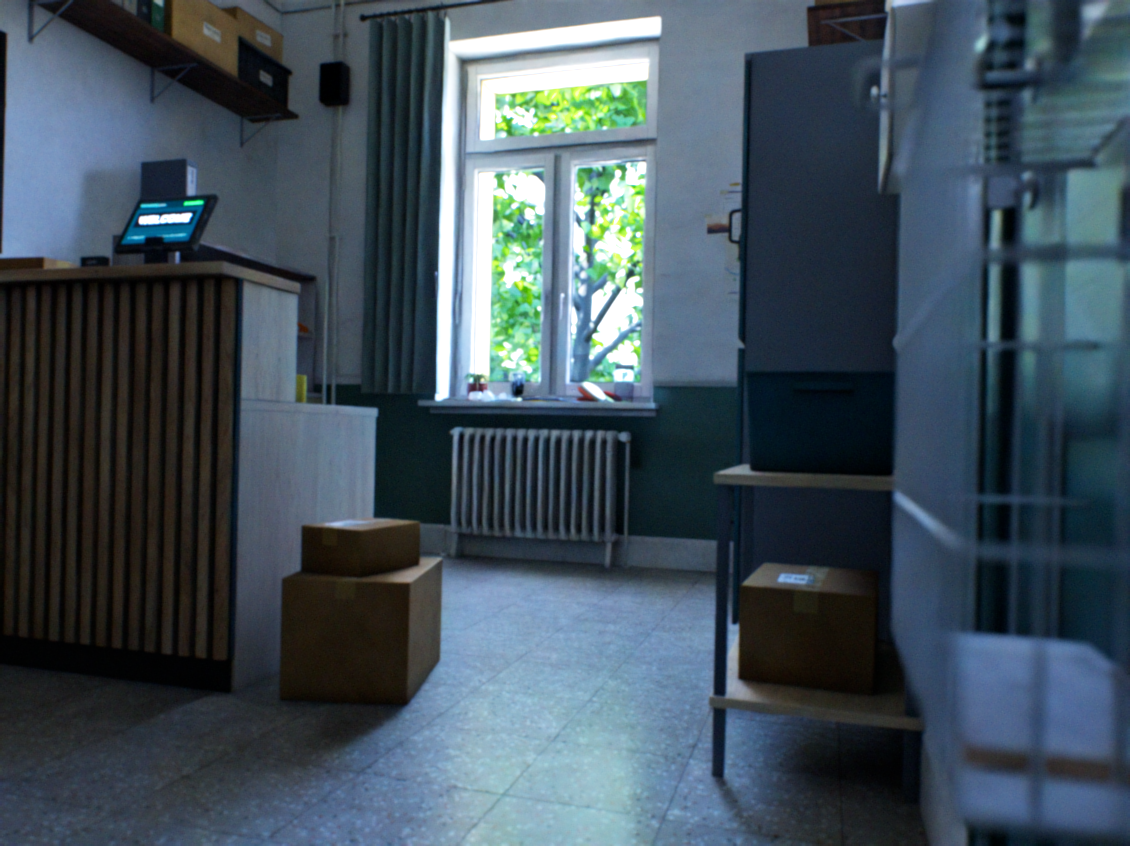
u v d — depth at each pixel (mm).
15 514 2350
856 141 2504
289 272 4674
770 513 2567
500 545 4649
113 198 3933
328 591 2130
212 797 1572
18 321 2351
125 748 1799
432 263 4662
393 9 4873
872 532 2483
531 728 1976
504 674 2409
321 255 4996
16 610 2358
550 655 2626
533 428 4612
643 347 4664
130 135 4020
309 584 2133
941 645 410
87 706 2058
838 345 2514
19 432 2355
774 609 1808
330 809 1534
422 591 2266
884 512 2474
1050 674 556
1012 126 593
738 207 4305
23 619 2339
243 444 2198
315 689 2131
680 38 4398
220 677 2189
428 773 1704
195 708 2062
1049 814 352
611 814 1540
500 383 4907
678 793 1636
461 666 2481
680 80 4396
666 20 4420
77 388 2291
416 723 1992
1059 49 478
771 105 2575
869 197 2493
